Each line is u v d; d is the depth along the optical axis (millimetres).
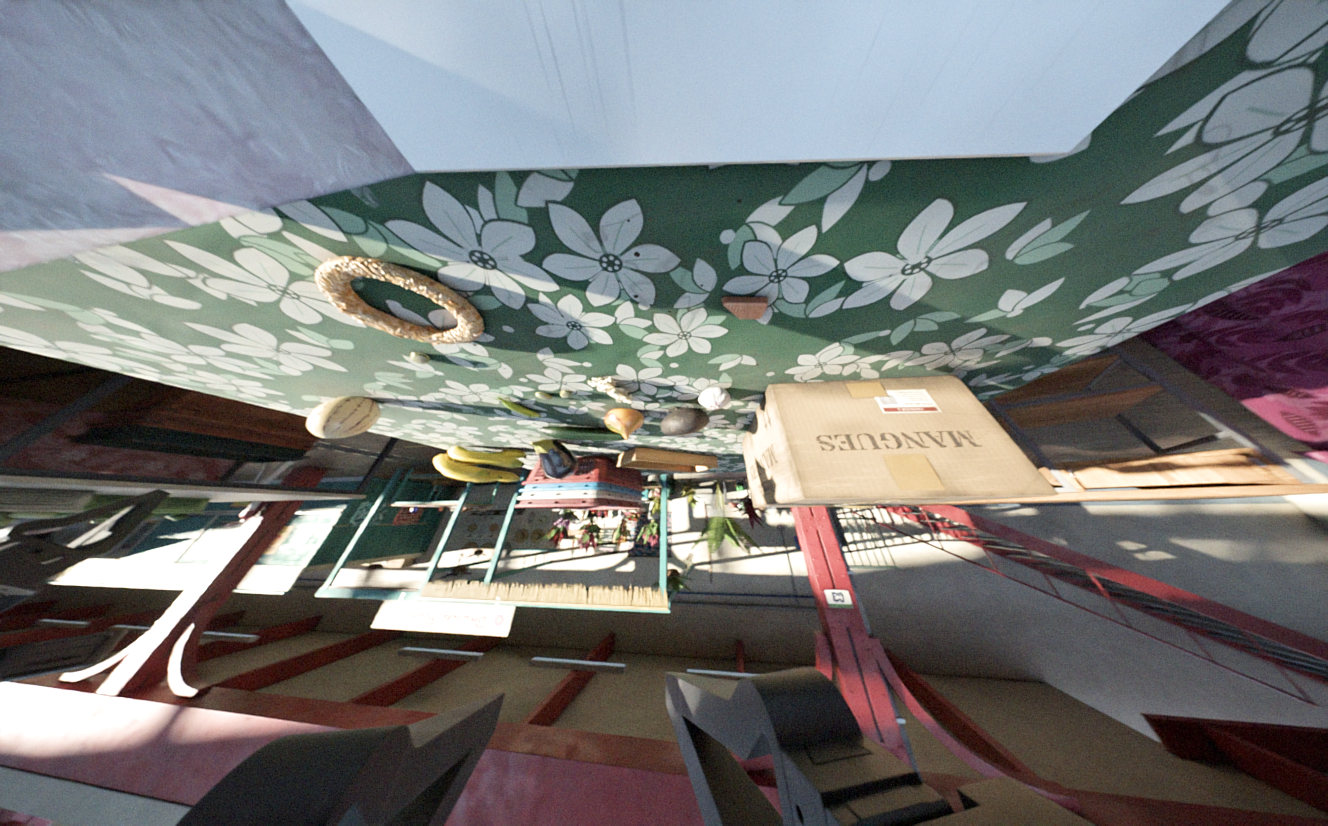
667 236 200
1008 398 1592
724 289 247
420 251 209
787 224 192
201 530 5617
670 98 128
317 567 4911
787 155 148
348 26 108
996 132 140
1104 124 144
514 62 117
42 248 206
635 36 111
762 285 243
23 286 237
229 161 157
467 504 4352
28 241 201
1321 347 884
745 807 65
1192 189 173
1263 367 971
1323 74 128
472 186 168
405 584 3604
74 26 114
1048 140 143
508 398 462
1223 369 1056
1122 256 218
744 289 247
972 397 374
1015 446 329
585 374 392
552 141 142
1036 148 146
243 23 113
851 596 2459
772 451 426
